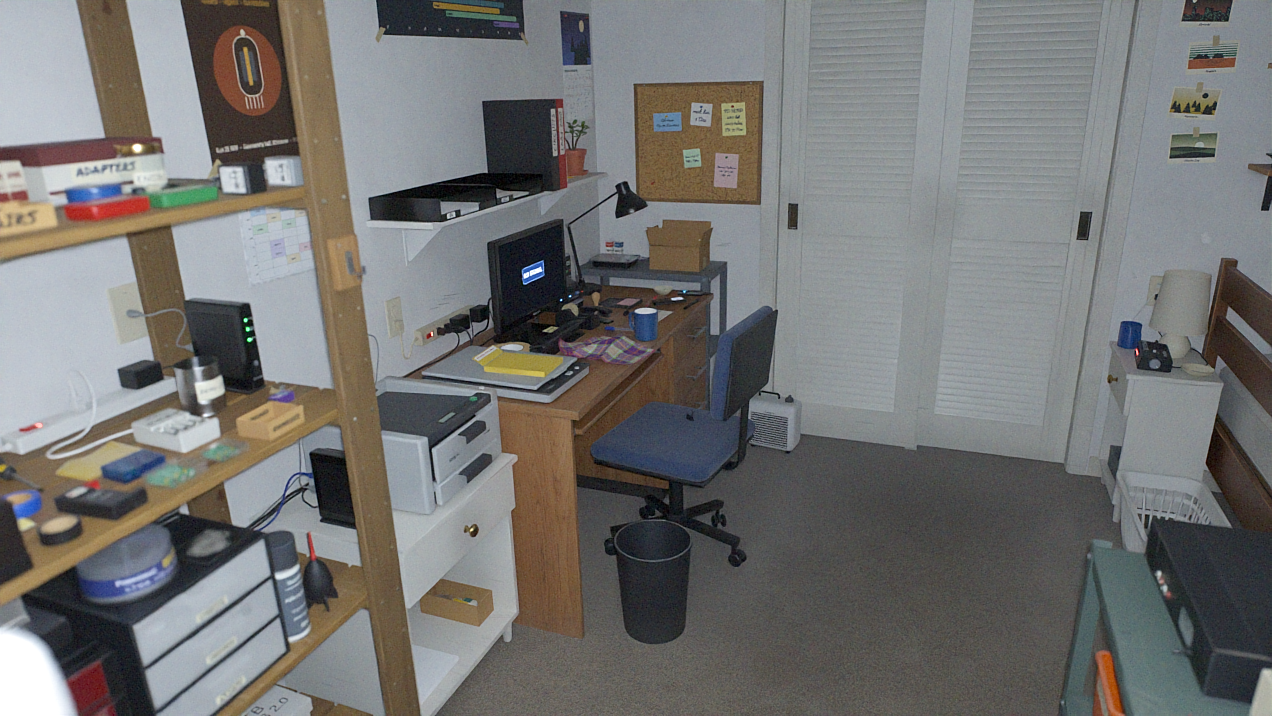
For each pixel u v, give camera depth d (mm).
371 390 1570
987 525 2958
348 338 1495
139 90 1556
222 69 1772
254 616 1445
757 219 3479
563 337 2716
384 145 2304
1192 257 2932
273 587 1439
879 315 3445
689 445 2633
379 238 2323
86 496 1155
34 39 1405
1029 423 3390
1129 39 2855
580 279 3354
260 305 1940
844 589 2618
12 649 533
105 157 1341
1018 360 3344
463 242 2726
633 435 2716
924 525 2972
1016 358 3332
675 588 2331
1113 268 3028
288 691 1842
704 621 2484
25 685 523
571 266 3521
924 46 3066
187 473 1250
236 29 1795
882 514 3054
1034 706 2110
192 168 1729
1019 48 2990
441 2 2481
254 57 1848
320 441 1975
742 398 2507
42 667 541
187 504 1769
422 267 2526
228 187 1307
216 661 1333
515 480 2324
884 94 3187
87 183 1322
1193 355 2918
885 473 3364
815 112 3298
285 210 1983
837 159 3321
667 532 2478
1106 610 1310
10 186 1138
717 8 3273
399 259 2417
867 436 3626
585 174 3177
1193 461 2775
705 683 2229
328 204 1414
